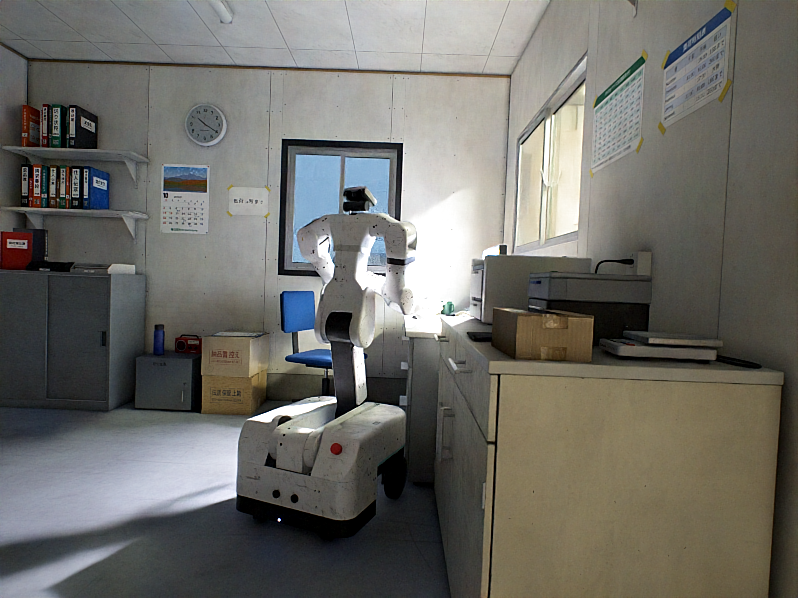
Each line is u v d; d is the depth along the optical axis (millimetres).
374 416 2060
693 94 1299
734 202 1122
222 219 3731
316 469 1757
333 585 1527
